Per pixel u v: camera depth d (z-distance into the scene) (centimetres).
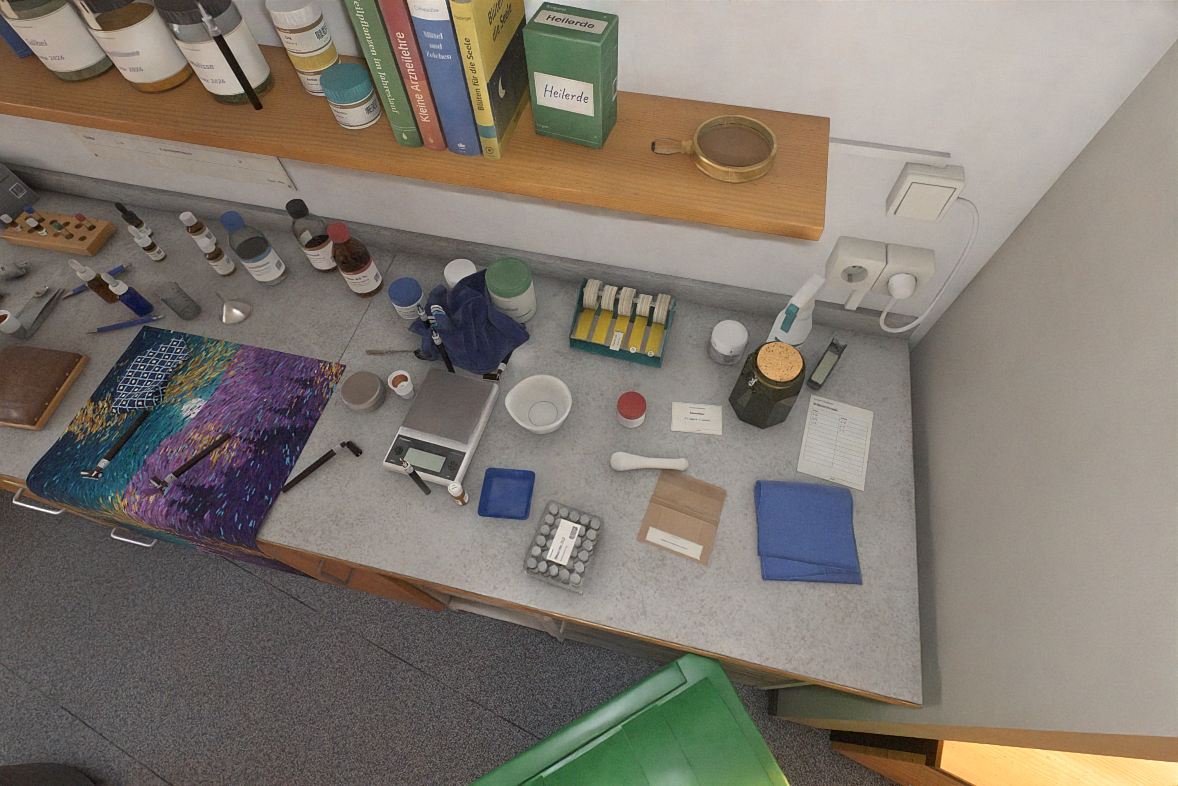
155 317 108.1
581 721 86.7
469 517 89.1
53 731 153.9
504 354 101.9
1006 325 78.5
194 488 91.9
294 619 166.9
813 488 87.2
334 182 105.7
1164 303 53.3
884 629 80.2
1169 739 45.8
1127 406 55.2
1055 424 64.8
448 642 163.1
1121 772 96.3
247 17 80.5
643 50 71.6
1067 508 60.4
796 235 65.6
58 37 74.8
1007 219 80.1
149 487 90.9
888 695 76.3
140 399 98.0
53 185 124.9
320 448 95.3
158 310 110.1
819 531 85.8
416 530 88.2
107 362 104.4
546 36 60.9
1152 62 60.3
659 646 122.7
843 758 148.0
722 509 89.1
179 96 77.7
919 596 87.6
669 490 90.6
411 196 104.2
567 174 68.8
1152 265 55.5
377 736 152.1
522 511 89.4
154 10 72.9
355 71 70.7
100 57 79.2
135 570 174.5
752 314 107.3
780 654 78.9
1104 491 56.0
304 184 108.2
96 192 123.3
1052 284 70.3
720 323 99.2
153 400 98.1
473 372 100.1
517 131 72.9
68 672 161.0
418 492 91.2
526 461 93.5
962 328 90.6
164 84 77.5
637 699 88.0
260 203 116.3
